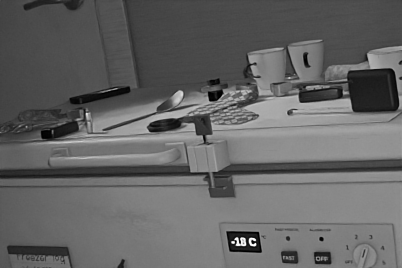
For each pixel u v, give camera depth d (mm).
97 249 1280
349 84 1080
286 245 1098
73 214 1288
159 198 1193
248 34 1760
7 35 2119
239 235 1132
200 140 1129
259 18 1738
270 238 1108
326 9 1655
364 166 1030
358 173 1023
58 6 2008
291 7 1694
